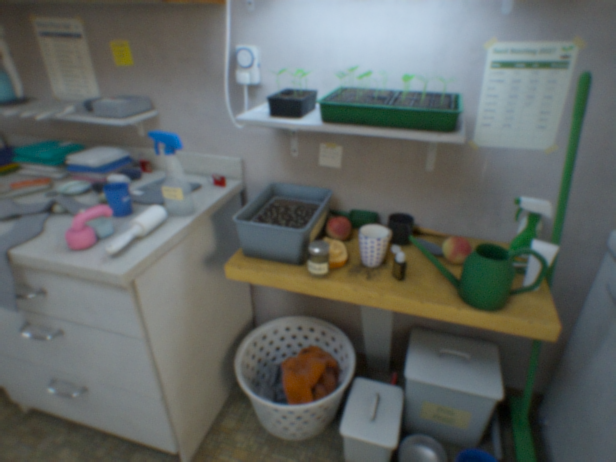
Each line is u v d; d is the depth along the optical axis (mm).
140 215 1082
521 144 1144
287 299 1699
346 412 1354
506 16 1012
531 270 1048
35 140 1645
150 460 1408
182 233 1140
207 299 1356
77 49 1413
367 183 1339
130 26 1315
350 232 1340
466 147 1192
